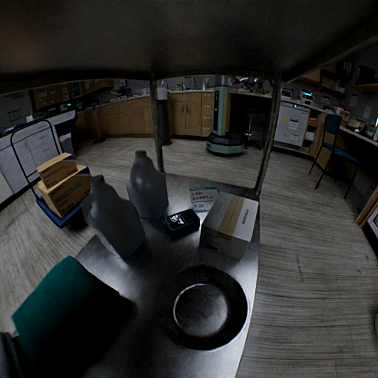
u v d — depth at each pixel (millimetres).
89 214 335
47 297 195
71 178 744
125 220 395
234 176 1441
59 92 2425
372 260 469
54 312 172
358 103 1035
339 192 1196
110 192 366
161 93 1851
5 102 1253
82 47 156
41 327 128
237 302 301
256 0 75
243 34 182
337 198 1103
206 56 364
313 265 600
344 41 76
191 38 225
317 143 1752
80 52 173
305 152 1989
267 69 415
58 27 72
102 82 2650
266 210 1014
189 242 512
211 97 2021
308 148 1935
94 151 2362
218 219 448
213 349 187
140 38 198
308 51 166
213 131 1898
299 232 815
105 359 166
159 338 245
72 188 763
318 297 441
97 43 165
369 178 989
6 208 921
